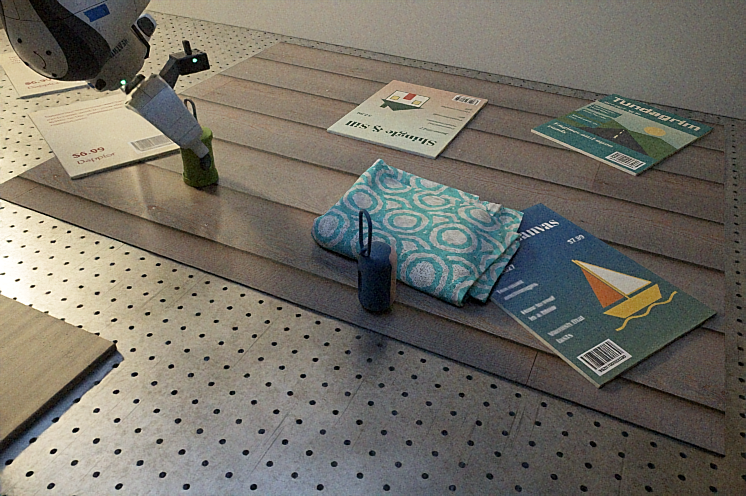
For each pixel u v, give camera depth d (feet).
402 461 1.754
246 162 3.163
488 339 2.154
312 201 2.870
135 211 2.760
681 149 3.423
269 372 2.015
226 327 2.182
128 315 2.219
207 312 2.243
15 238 2.584
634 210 2.882
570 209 2.874
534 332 2.167
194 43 4.722
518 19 4.075
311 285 2.370
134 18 2.224
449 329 2.190
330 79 4.150
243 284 2.367
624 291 2.364
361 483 1.694
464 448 1.796
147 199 2.846
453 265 2.320
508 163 3.232
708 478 1.736
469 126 3.596
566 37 4.003
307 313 2.253
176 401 1.907
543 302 2.298
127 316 2.214
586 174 3.157
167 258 2.498
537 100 3.947
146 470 1.709
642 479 1.728
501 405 1.929
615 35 3.868
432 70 4.346
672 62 3.807
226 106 3.737
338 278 2.409
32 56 1.999
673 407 1.929
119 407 1.883
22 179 2.963
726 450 1.814
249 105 3.758
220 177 3.030
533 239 2.634
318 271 2.442
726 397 1.980
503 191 2.993
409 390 1.969
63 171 3.037
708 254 2.608
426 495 1.670
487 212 2.644
